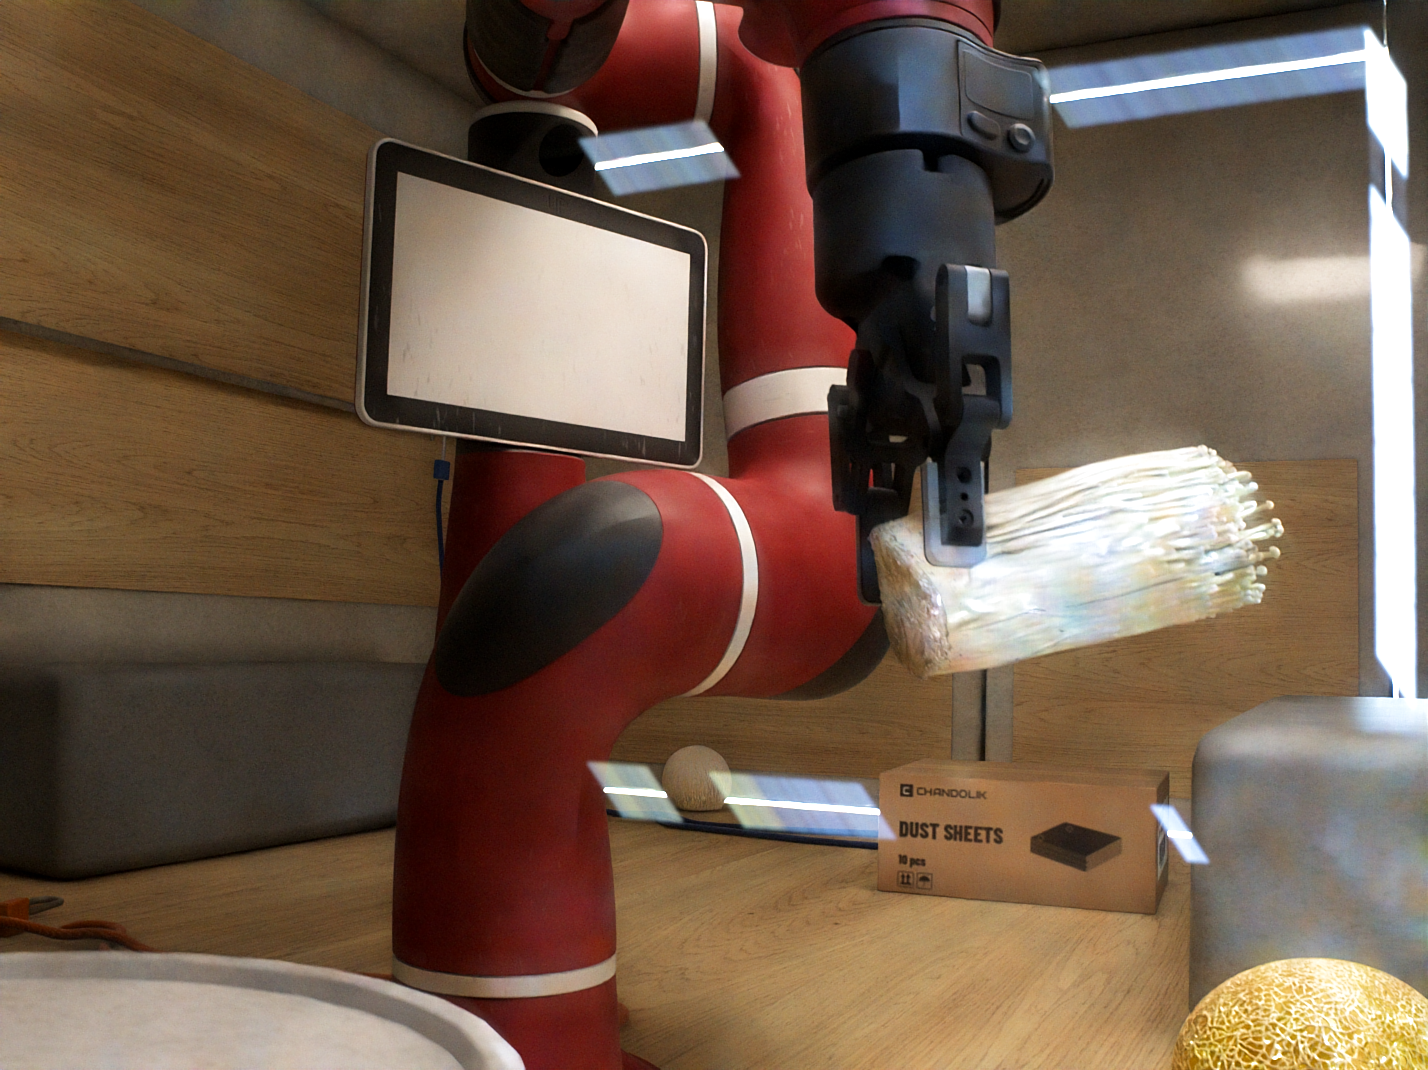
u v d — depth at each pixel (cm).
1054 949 130.1
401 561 238.7
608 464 262.2
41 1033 30.5
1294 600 205.8
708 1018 103.8
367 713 193.0
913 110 52.7
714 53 92.9
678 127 97.4
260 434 208.0
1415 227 200.7
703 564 74.4
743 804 241.5
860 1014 105.9
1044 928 139.8
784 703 242.1
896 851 159.0
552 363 82.2
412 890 76.6
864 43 53.8
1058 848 152.0
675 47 92.3
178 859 162.7
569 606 71.8
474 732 73.3
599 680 73.5
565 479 81.2
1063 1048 97.6
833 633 82.1
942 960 124.8
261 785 174.0
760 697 84.8
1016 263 229.4
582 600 71.9
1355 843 91.1
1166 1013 107.4
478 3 72.6
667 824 210.2
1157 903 150.1
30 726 150.9
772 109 92.2
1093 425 221.8
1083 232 224.6
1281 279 210.2
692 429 90.1
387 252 74.5
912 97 52.9
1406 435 199.4
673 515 74.5
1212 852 95.5
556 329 82.5
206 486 198.1
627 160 265.8
